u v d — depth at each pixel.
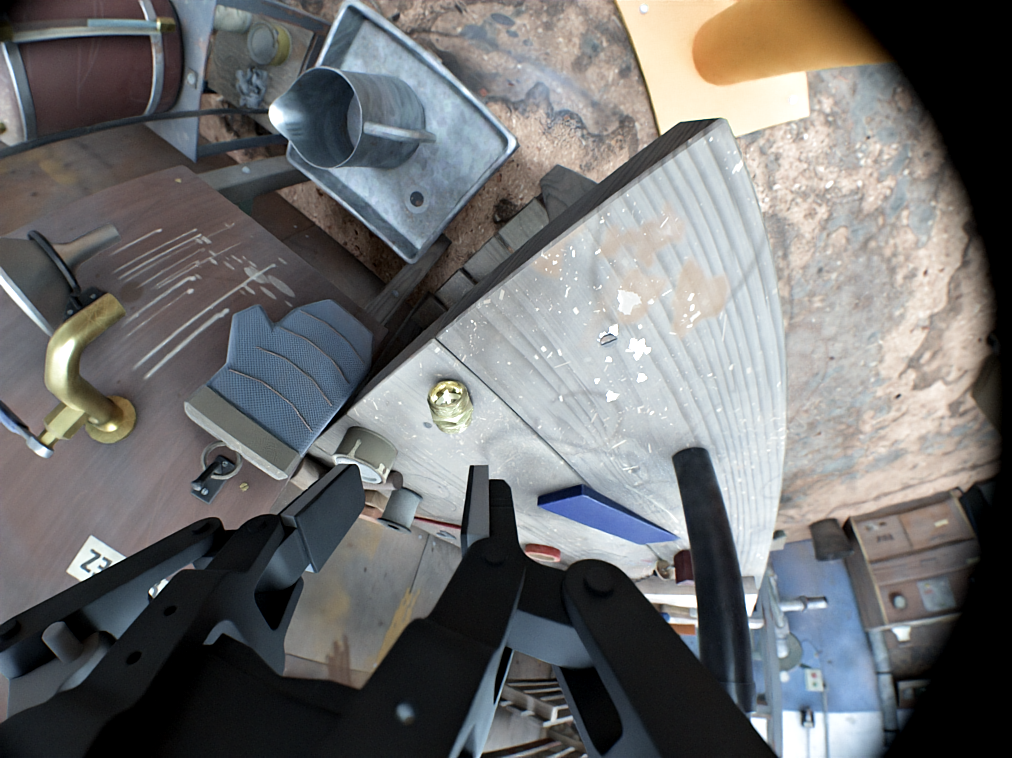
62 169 0.367
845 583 0.912
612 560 0.462
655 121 0.421
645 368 0.143
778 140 0.304
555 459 0.249
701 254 0.089
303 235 0.867
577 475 0.260
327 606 0.522
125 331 0.221
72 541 0.139
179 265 0.280
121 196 0.241
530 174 0.623
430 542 0.753
